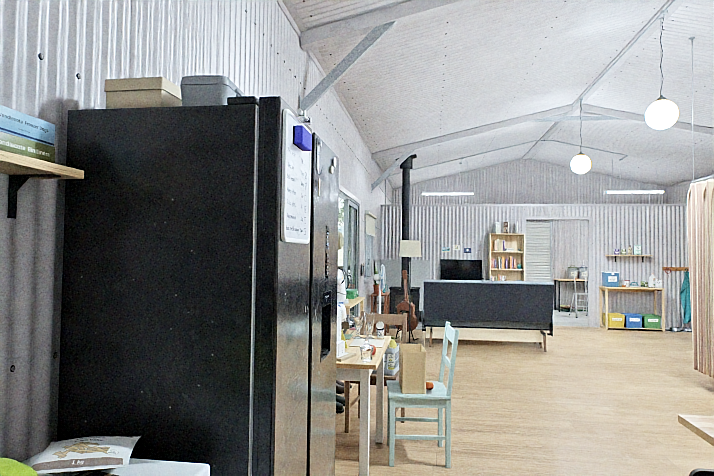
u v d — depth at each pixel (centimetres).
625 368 624.6
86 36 160.4
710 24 539.8
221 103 143.5
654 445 368.5
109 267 142.2
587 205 1006.4
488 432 391.3
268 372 134.5
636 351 739.5
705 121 805.1
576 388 526.2
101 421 140.9
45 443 143.0
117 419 140.2
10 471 79.6
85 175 144.3
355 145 714.7
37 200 140.2
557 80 701.9
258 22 315.0
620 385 540.9
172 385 138.3
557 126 994.3
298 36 407.4
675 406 466.5
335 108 564.8
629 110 836.1
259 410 134.5
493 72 615.6
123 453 117.3
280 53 360.4
